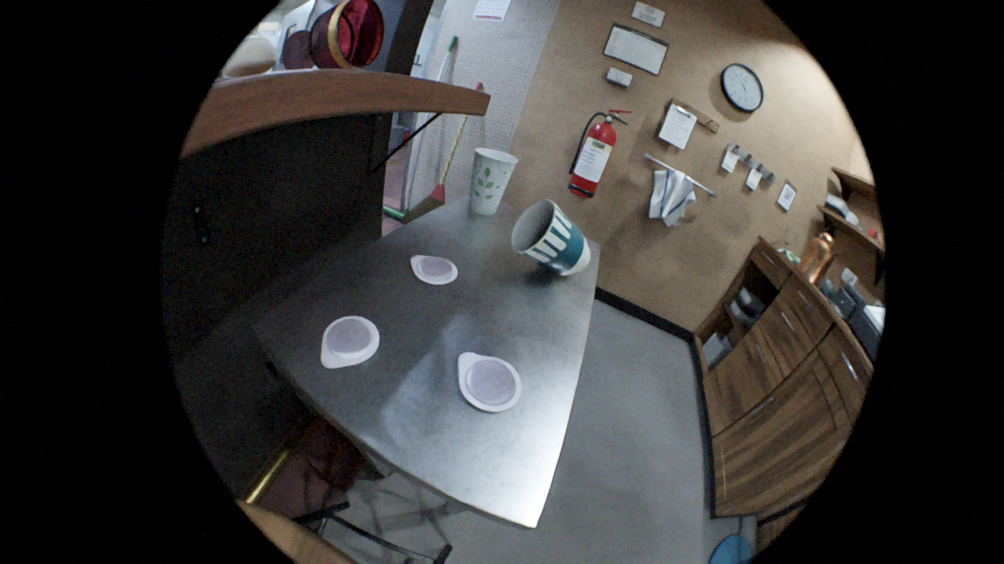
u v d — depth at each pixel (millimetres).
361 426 145
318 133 387
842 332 405
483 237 409
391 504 523
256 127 117
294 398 557
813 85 524
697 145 1095
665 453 906
